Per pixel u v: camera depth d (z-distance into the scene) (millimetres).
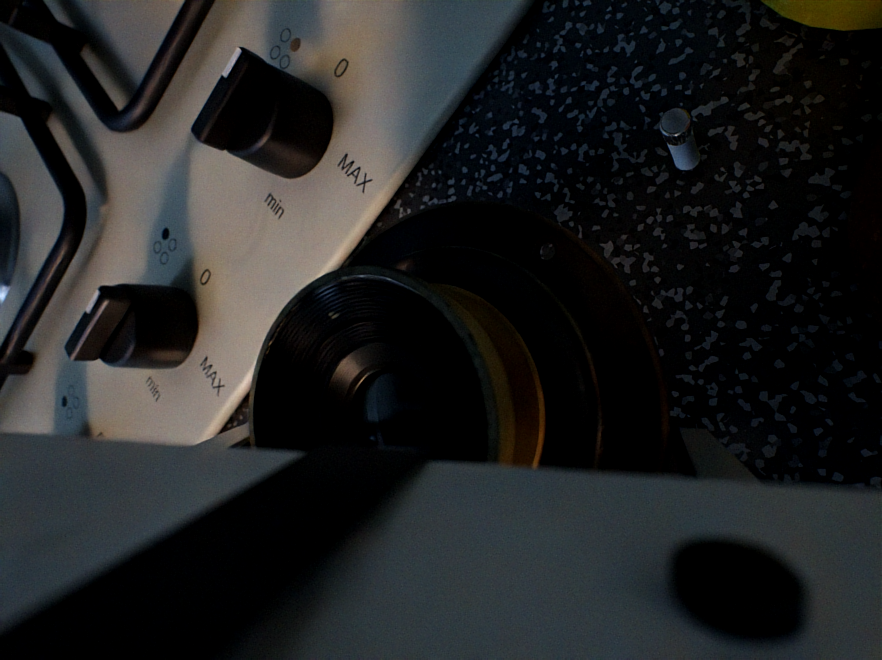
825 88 129
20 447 55
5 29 354
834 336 124
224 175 228
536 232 102
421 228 116
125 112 241
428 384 86
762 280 132
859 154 125
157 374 239
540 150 165
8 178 332
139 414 243
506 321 94
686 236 142
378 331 90
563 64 163
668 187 145
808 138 130
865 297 117
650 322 144
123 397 251
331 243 194
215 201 230
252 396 97
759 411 130
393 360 91
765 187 134
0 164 340
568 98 162
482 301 97
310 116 188
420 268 106
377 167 187
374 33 193
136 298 209
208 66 240
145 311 209
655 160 147
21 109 294
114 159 273
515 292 96
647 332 91
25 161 323
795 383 127
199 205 235
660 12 150
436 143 184
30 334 282
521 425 83
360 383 95
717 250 138
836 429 123
